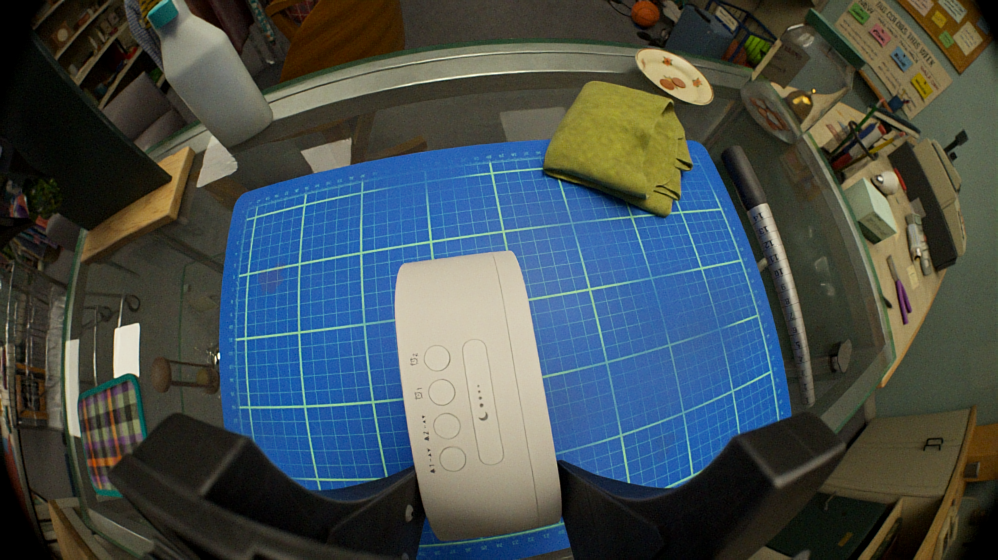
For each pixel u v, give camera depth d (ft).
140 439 0.423
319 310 0.617
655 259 0.719
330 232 0.676
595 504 0.244
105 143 0.360
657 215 0.760
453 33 5.680
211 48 0.442
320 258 0.654
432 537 0.487
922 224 1.280
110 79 2.718
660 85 0.939
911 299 1.002
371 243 0.675
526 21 6.052
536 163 0.777
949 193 0.889
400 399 0.577
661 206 0.733
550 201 0.744
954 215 0.871
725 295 0.706
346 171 0.732
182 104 4.821
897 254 1.100
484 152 0.776
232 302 0.597
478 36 5.679
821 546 1.719
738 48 4.304
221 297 0.597
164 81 4.783
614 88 0.763
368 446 0.539
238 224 0.662
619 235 0.730
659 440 0.584
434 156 0.762
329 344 0.597
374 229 0.686
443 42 5.537
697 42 4.670
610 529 0.205
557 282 0.680
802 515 2.541
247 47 5.560
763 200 0.743
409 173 0.740
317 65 1.273
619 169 0.682
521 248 0.699
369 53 1.576
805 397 0.614
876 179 1.228
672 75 0.976
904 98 1.974
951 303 1.741
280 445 0.512
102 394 0.422
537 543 0.498
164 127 2.873
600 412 0.599
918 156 1.170
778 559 1.969
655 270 0.710
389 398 0.576
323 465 0.513
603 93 0.740
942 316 1.941
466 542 0.490
